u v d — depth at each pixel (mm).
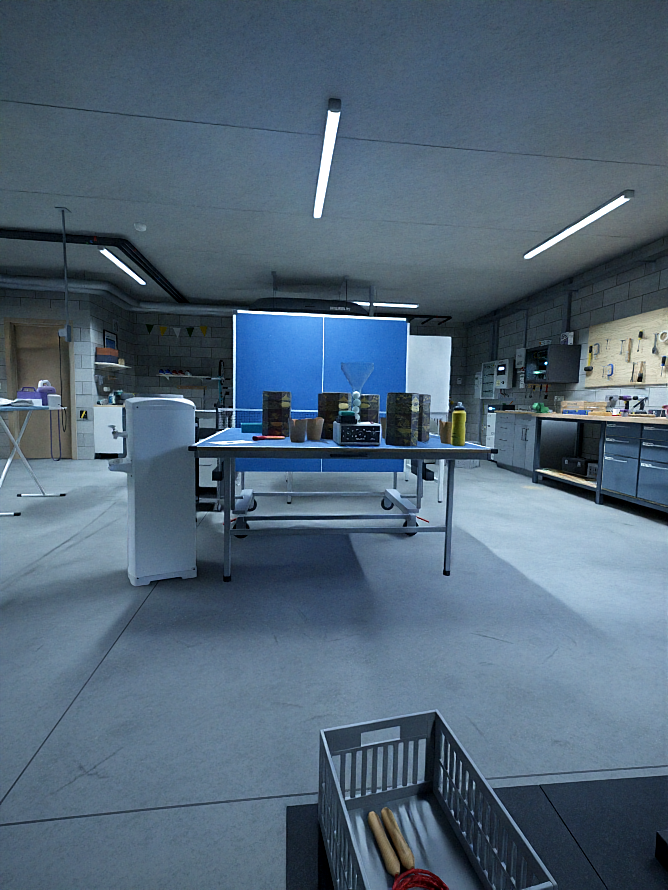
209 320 8620
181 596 2172
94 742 1256
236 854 958
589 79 2364
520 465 6197
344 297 7275
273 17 2023
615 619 2047
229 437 2560
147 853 958
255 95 2528
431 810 1050
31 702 1414
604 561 2810
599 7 1950
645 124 2729
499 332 7892
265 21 2045
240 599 2152
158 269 5959
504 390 7474
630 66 2275
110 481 5076
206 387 8710
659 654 1770
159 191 3719
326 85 2435
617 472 4206
